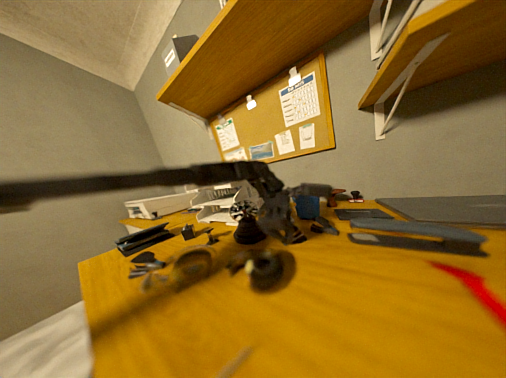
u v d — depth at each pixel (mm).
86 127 795
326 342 94
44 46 696
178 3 596
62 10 600
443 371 74
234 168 173
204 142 812
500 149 305
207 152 827
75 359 162
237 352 95
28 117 635
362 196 476
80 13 618
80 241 717
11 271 552
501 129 297
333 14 326
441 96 323
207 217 502
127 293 172
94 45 750
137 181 106
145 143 1066
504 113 289
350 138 440
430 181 378
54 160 681
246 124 611
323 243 222
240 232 273
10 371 160
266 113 547
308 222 326
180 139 929
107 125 880
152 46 764
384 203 346
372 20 336
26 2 562
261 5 289
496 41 219
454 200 291
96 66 851
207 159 849
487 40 214
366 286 132
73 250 693
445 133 338
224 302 138
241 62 419
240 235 269
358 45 365
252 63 428
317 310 116
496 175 319
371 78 373
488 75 284
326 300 124
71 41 716
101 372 96
